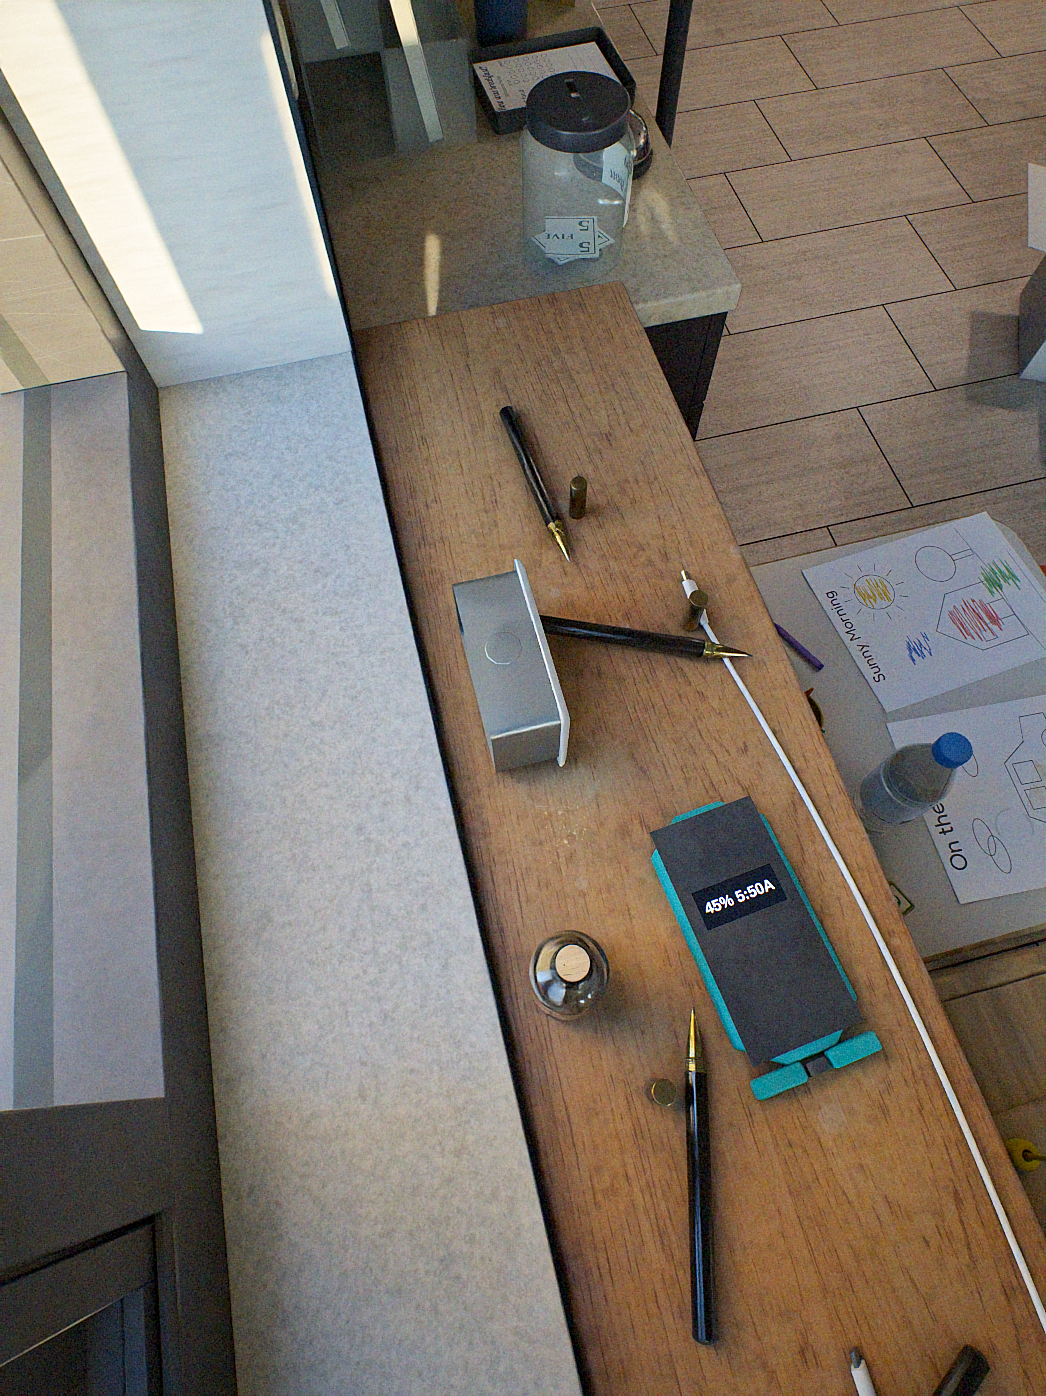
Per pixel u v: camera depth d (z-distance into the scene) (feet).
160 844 1.373
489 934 1.517
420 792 1.566
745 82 7.745
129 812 1.367
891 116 7.487
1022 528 5.521
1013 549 3.494
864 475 5.732
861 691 3.225
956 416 5.950
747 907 1.495
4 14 1.319
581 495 1.834
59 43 1.369
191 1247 1.148
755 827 1.560
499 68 3.012
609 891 1.546
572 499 1.854
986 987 2.202
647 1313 1.268
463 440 2.022
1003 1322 1.257
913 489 5.674
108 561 1.583
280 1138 1.320
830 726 3.164
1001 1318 1.259
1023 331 6.199
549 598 1.824
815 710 2.988
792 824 1.596
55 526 1.621
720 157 7.268
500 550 1.881
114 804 1.373
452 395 2.086
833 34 8.066
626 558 1.866
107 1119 1.007
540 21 3.227
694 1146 1.331
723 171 7.184
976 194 7.003
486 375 2.114
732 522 5.577
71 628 1.520
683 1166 1.352
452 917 1.465
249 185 1.647
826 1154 1.356
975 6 8.243
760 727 1.684
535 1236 1.258
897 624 3.348
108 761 1.406
